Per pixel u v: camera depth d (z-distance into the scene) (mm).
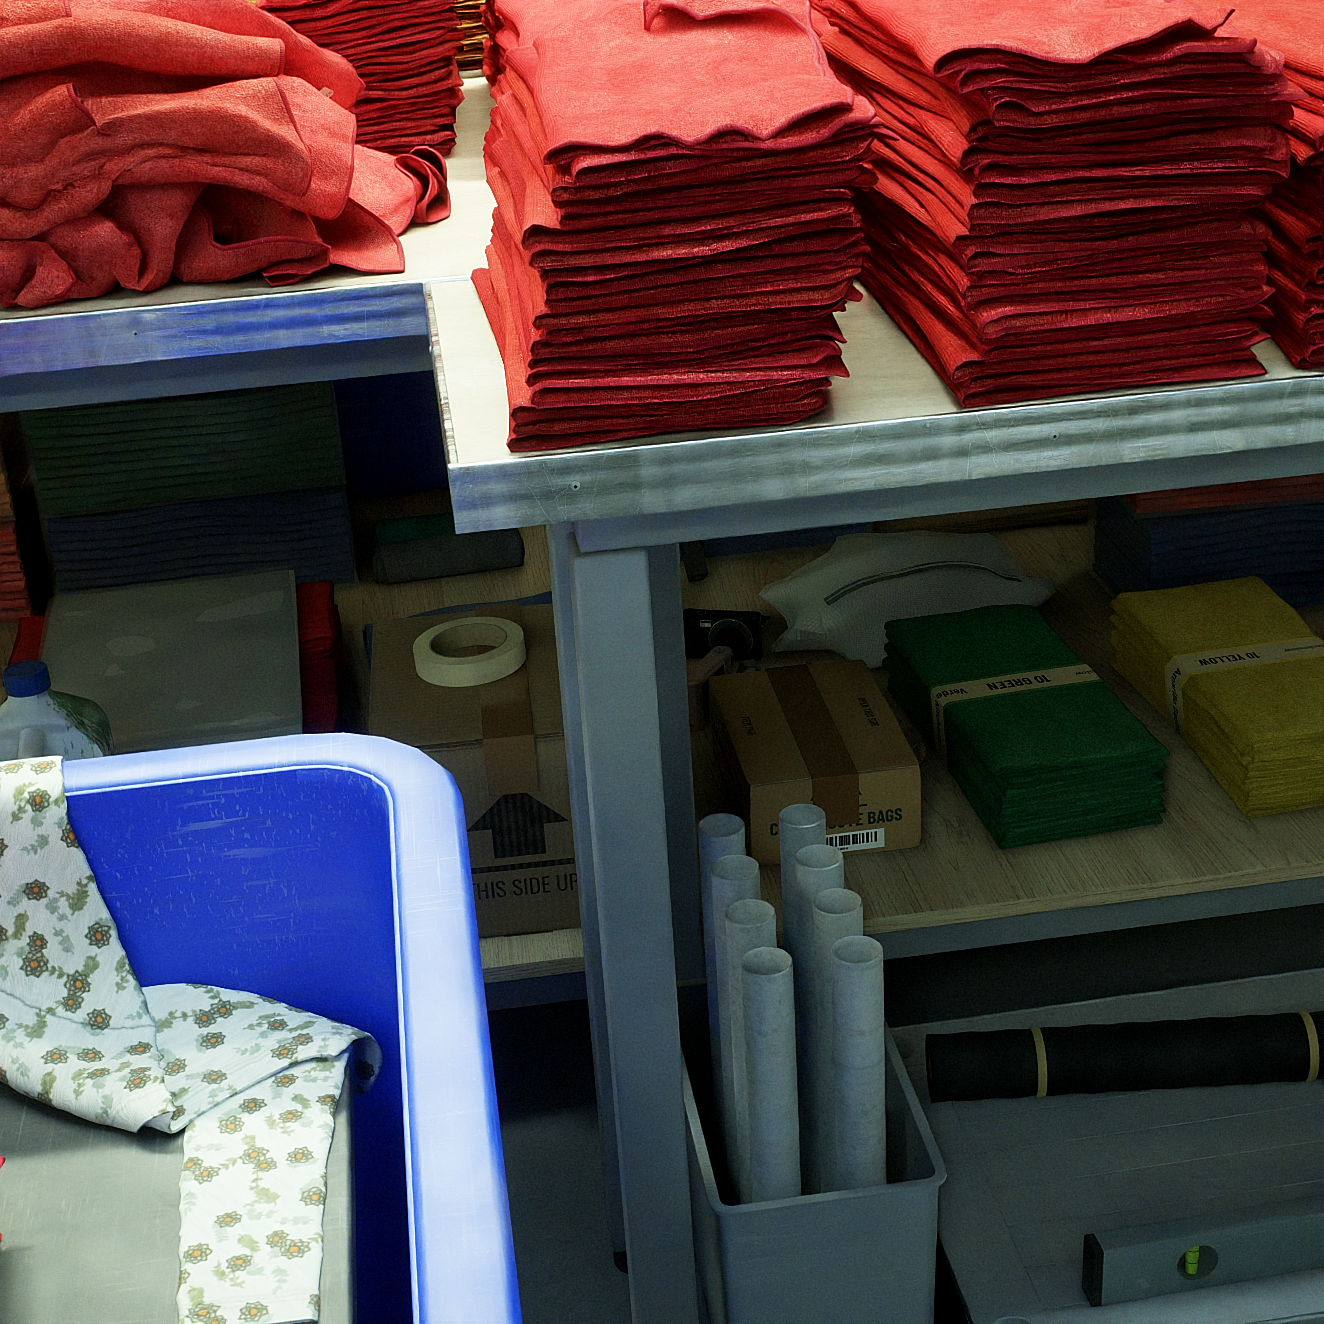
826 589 2576
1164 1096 1955
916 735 2392
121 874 1301
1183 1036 1936
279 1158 1196
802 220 1239
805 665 2353
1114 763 2151
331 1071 1267
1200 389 1309
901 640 2408
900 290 1449
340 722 2403
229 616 2544
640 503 1288
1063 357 1312
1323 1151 1872
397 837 1203
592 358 1277
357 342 1742
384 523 2946
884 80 1436
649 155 1214
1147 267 1289
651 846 1480
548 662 2113
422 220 1806
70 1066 1258
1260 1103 1937
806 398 1293
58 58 1585
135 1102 1226
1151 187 1271
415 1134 958
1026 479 1405
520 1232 2003
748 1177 1753
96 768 1296
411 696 2062
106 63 1646
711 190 1239
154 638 2499
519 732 1975
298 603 2604
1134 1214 1813
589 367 1266
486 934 2064
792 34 1453
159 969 1330
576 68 1427
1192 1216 1722
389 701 2055
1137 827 2182
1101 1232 1711
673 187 1250
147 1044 1287
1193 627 2394
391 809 1236
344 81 1804
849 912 1649
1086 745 2157
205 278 1663
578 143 1218
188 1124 1231
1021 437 1304
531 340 1260
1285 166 1278
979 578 2575
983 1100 1965
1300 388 1316
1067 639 2594
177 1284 1113
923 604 2543
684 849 1987
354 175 1862
